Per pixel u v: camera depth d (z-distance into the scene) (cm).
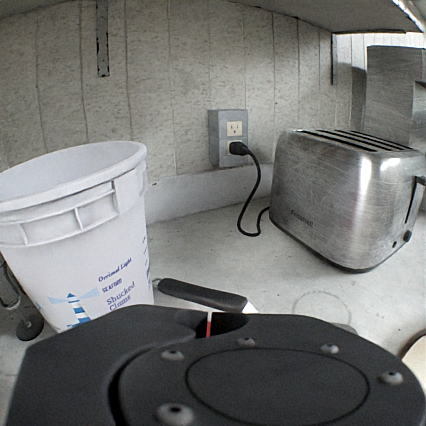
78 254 18.0
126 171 18.9
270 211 49.9
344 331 5.0
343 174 31.1
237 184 57.7
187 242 45.7
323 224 36.3
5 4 17.2
